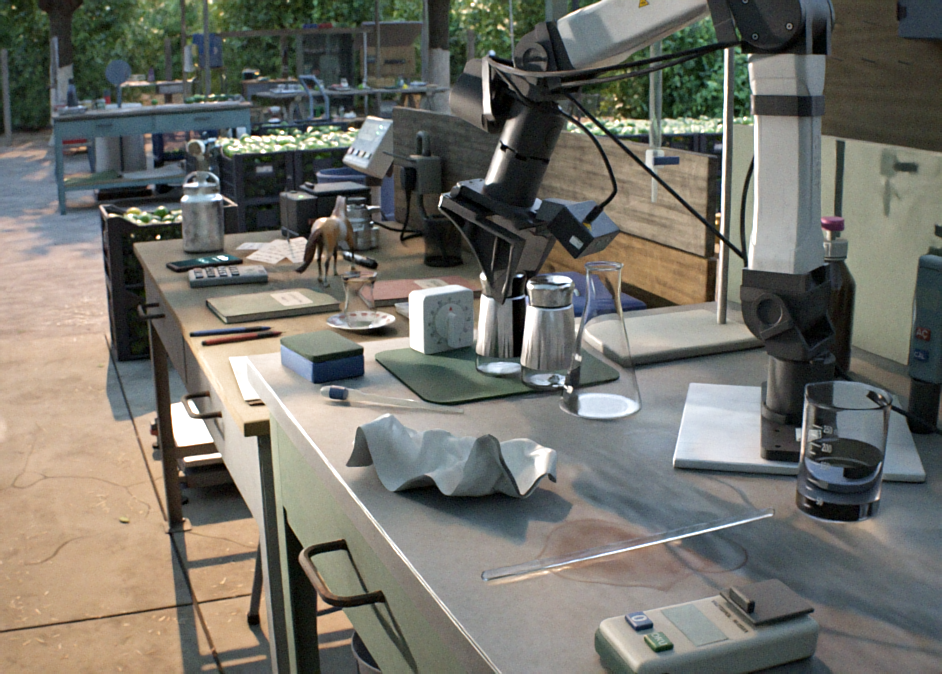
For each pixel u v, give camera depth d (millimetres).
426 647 816
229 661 2134
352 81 16314
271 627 1461
